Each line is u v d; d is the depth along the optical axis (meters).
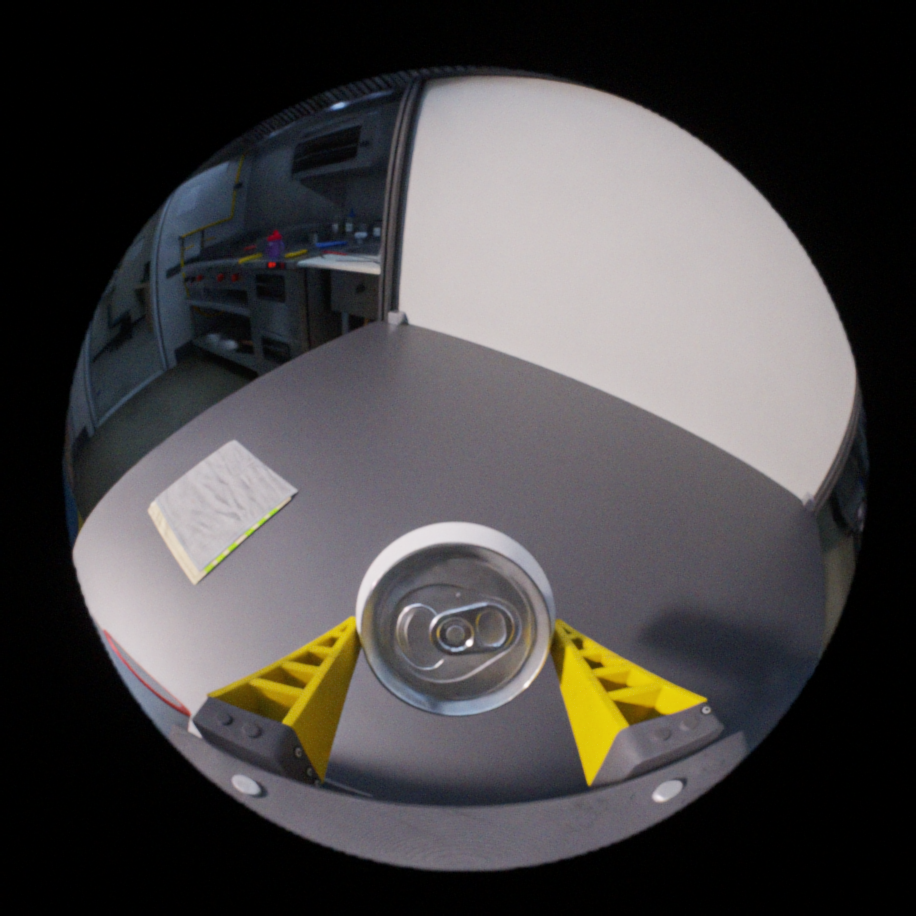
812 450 0.608
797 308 0.462
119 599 0.302
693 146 0.339
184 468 0.527
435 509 0.544
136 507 0.437
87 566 0.292
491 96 0.494
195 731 0.219
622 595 0.461
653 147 0.433
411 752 0.288
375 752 0.281
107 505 0.414
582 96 0.385
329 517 0.506
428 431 0.679
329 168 1.212
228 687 0.060
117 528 0.391
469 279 0.901
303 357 0.857
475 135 0.616
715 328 0.647
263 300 1.482
